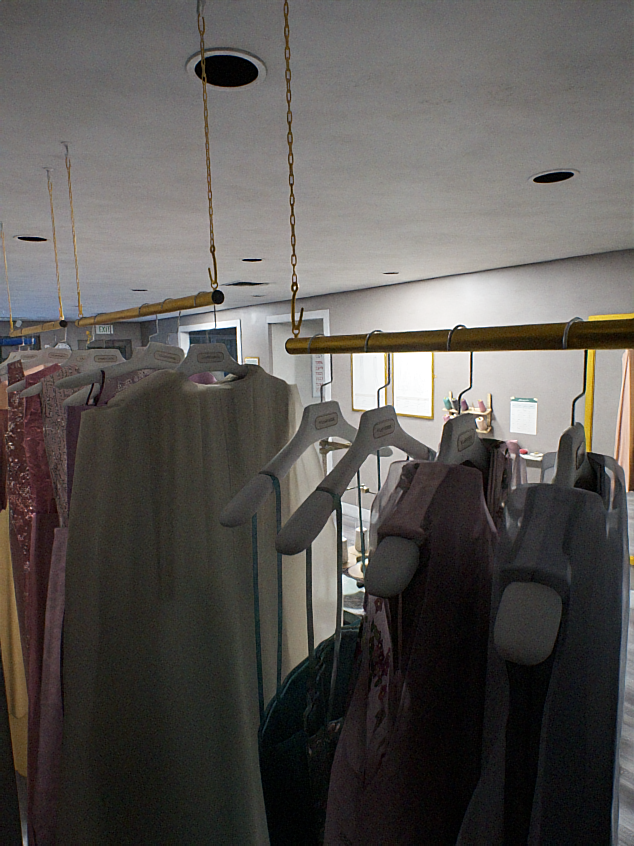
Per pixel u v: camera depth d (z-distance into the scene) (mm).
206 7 929
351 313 5572
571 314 3820
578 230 2882
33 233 2595
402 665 419
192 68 1116
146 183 1881
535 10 963
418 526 440
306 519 525
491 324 4323
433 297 4740
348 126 1445
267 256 3413
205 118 904
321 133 1487
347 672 693
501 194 2145
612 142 1615
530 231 2873
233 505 604
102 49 1048
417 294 4875
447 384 4721
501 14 972
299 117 1380
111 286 4696
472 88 1250
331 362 751
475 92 1270
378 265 3919
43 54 1059
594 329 443
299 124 1423
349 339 673
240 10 940
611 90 1279
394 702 459
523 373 4152
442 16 973
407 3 933
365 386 5508
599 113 1407
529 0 934
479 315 4400
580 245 3334
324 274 4315
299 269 4007
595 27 1020
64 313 7538
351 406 5721
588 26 1017
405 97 1286
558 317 3895
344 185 1968
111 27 978
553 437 4018
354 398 5656
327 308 5857
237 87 1205
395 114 1378
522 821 366
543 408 4056
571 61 1142
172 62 1102
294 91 1240
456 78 1201
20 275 3917
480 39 1050
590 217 2587
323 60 1110
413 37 1037
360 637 447
